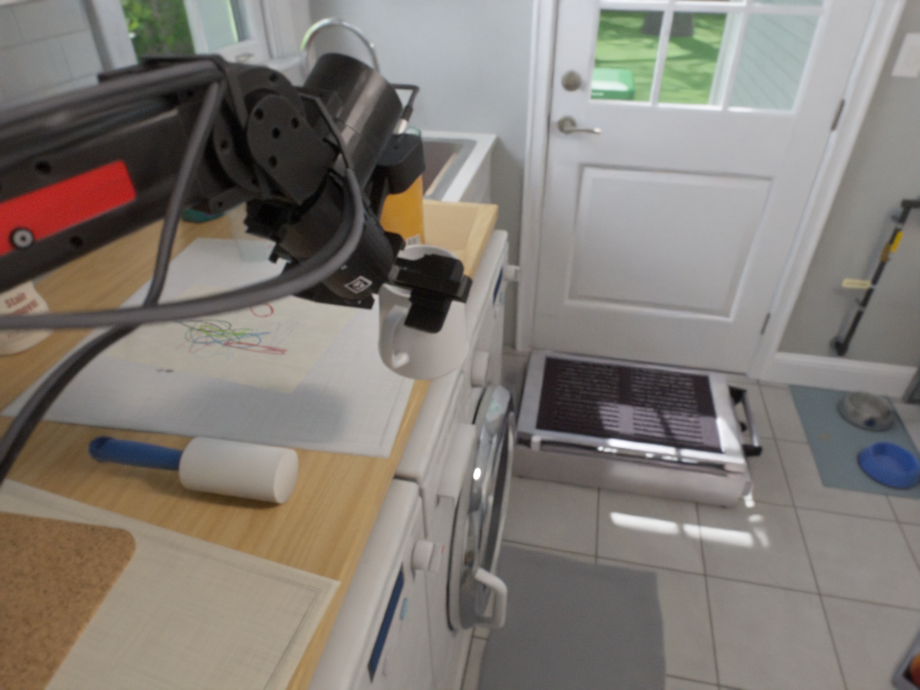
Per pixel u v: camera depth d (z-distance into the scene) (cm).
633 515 184.3
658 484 185.5
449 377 83.6
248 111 26.9
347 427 69.5
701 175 199.9
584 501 188.9
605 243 220.5
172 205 24.4
